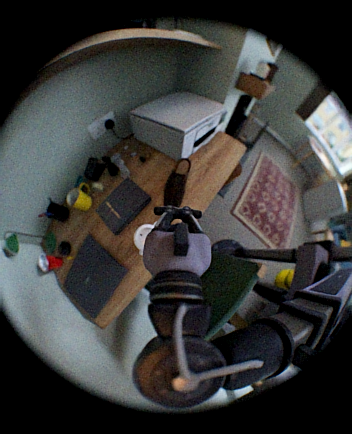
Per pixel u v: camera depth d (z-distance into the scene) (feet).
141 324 1.676
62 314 0.663
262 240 3.852
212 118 1.217
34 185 0.758
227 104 1.551
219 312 0.724
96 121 1.066
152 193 1.510
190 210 0.669
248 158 4.898
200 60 0.770
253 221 4.028
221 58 0.596
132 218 1.373
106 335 0.913
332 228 3.474
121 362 0.577
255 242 3.841
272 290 1.460
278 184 4.644
